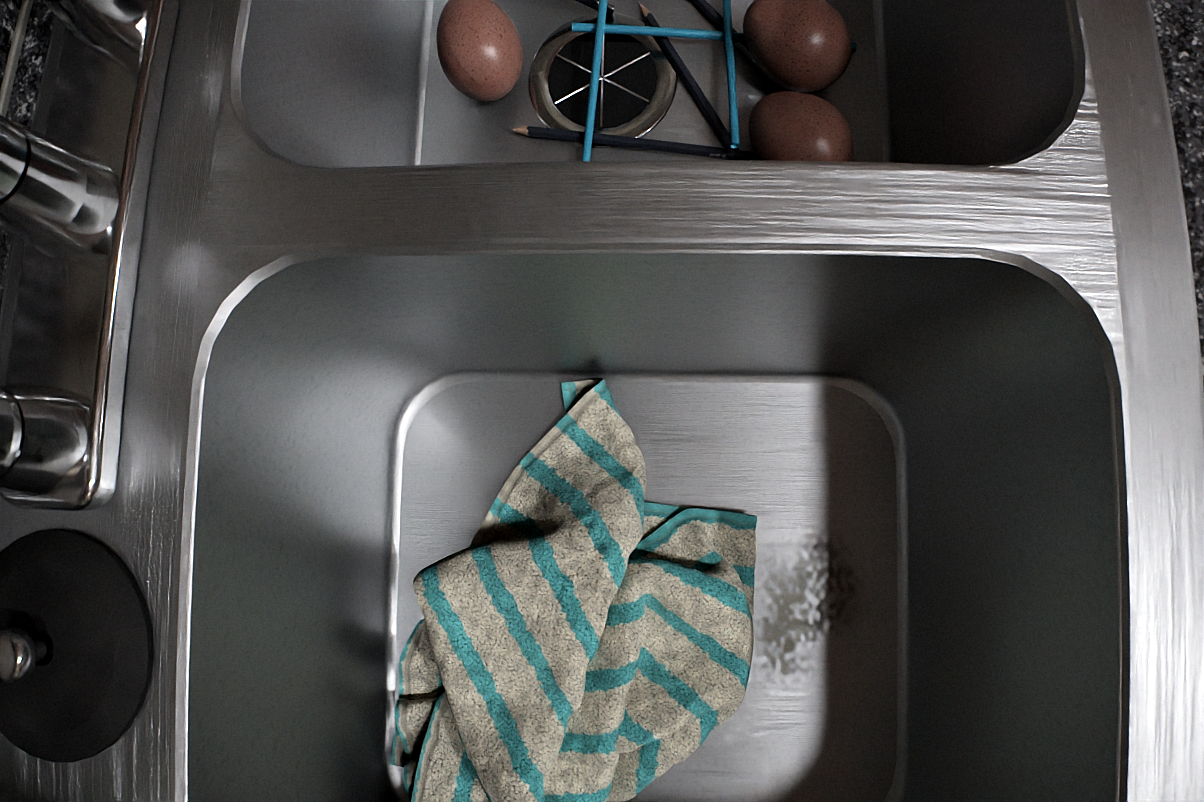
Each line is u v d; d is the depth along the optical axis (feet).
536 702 1.244
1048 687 0.902
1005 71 1.016
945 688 1.198
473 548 1.324
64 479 0.784
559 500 1.341
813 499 1.409
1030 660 0.948
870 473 1.408
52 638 0.798
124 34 0.855
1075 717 0.840
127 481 0.845
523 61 1.543
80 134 0.844
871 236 0.825
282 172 0.877
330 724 1.183
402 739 1.358
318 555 1.155
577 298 1.016
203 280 0.867
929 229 0.822
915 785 1.291
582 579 1.243
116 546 0.838
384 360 1.269
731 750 1.367
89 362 0.809
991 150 1.059
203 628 0.860
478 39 1.352
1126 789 0.744
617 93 1.521
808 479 1.414
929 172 0.829
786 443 1.424
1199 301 0.806
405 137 1.491
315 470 1.146
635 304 1.037
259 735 0.974
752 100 1.504
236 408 0.934
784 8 1.318
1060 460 0.898
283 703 1.040
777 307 1.034
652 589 1.256
